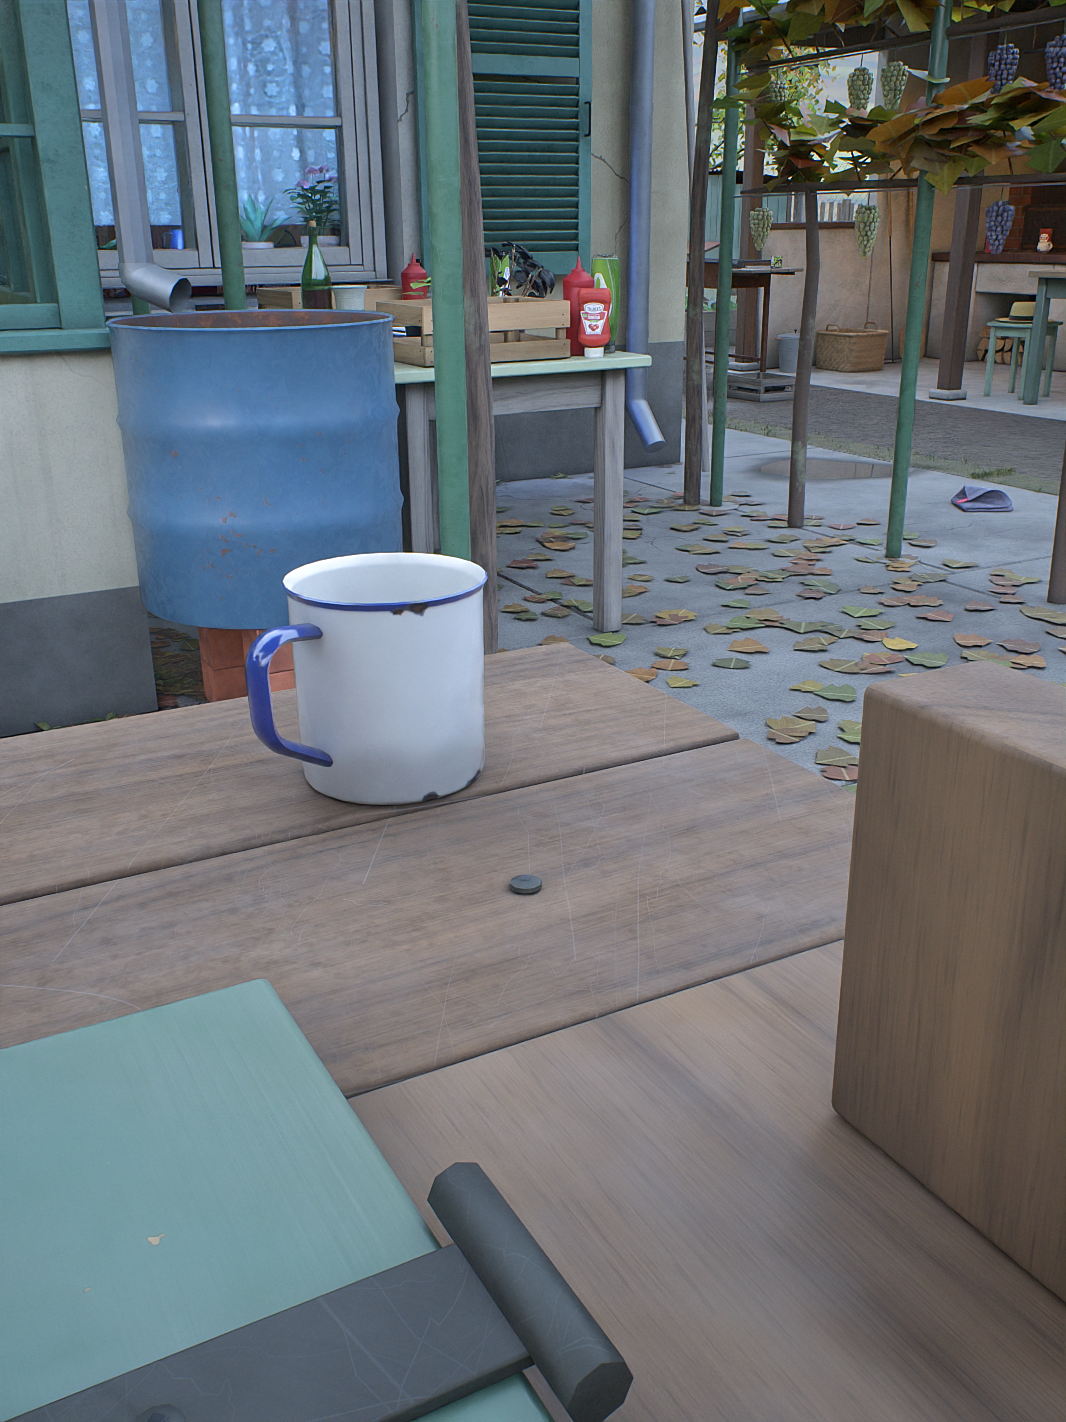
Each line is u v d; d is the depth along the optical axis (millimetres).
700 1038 382
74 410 2804
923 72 3908
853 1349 277
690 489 5216
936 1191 316
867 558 4390
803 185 4462
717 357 5012
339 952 429
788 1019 391
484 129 5198
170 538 2629
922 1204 317
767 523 4886
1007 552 4454
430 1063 373
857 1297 290
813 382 9161
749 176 9459
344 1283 262
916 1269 298
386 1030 387
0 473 2772
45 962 426
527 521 5006
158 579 2692
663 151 5669
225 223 3053
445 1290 255
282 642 498
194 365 2477
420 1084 363
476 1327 246
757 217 4666
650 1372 272
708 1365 274
